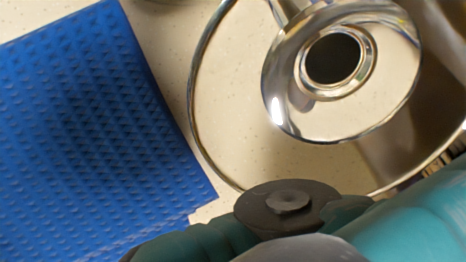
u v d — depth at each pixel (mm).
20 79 374
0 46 371
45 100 384
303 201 125
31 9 373
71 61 375
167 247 120
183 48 402
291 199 126
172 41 399
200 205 437
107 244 435
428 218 81
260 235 121
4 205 408
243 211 125
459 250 79
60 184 410
